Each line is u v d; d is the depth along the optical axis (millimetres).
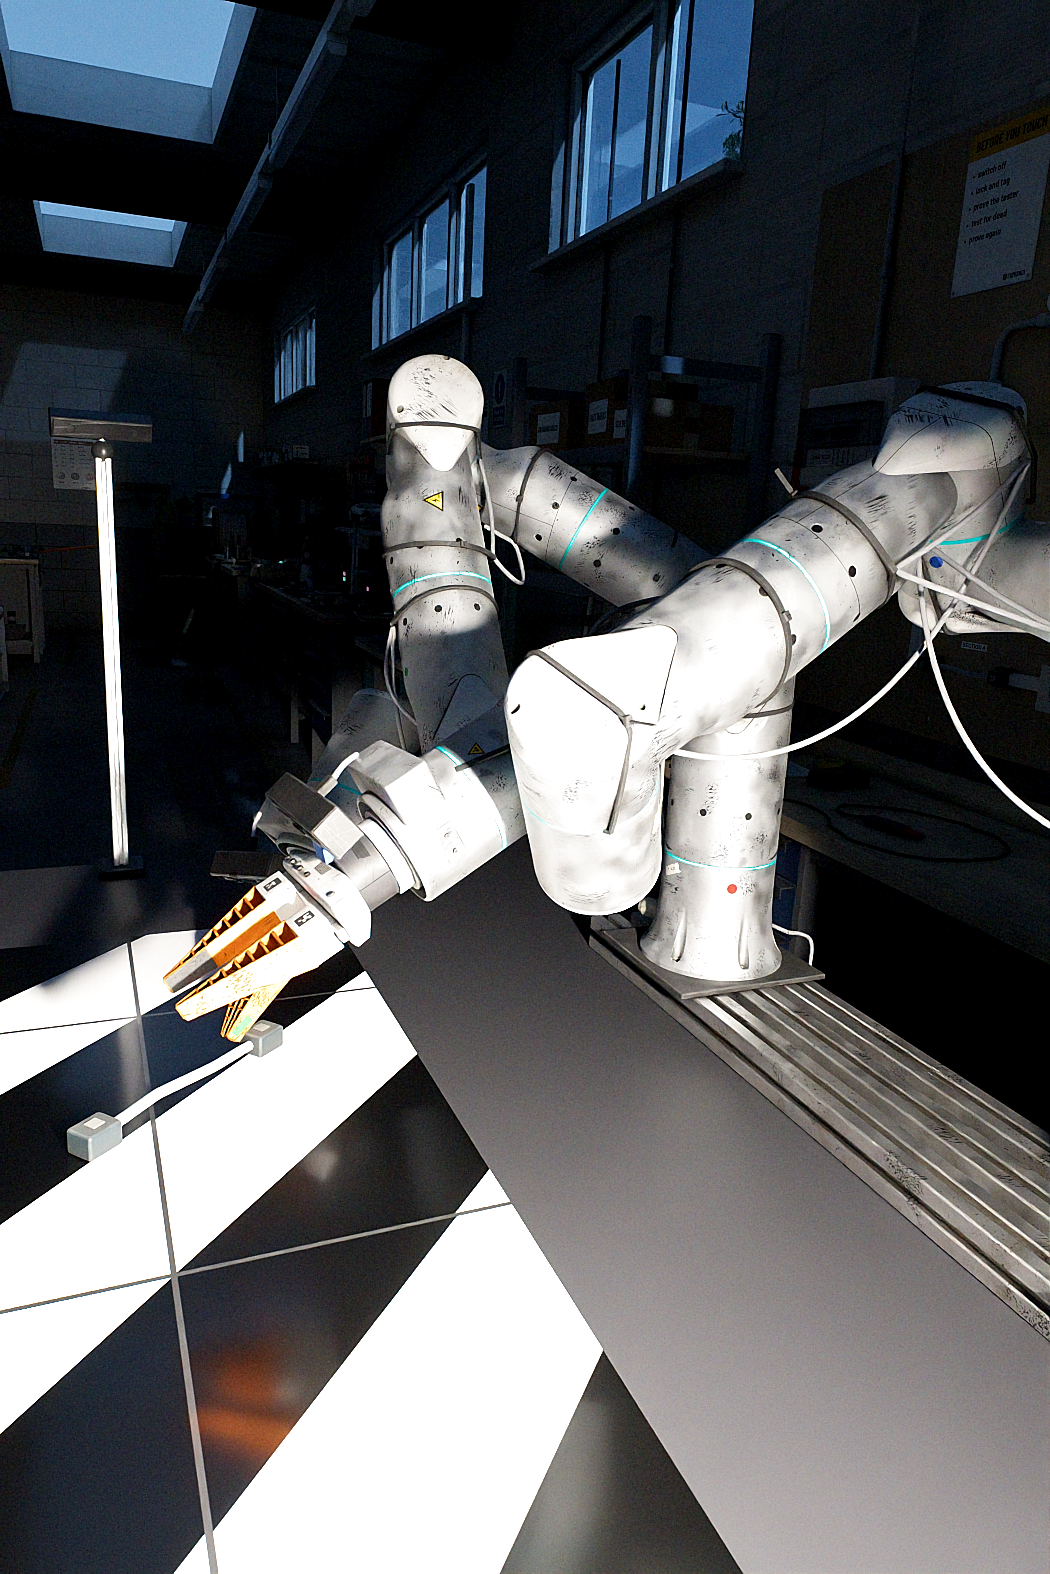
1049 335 1973
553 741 655
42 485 10846
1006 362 2069
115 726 1464
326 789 797
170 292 10351
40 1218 778
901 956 2290
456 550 1052
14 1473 574
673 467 3323
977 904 1656
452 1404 633
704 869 1135
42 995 1126
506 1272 747
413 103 5663
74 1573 522
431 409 1072
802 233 2705
